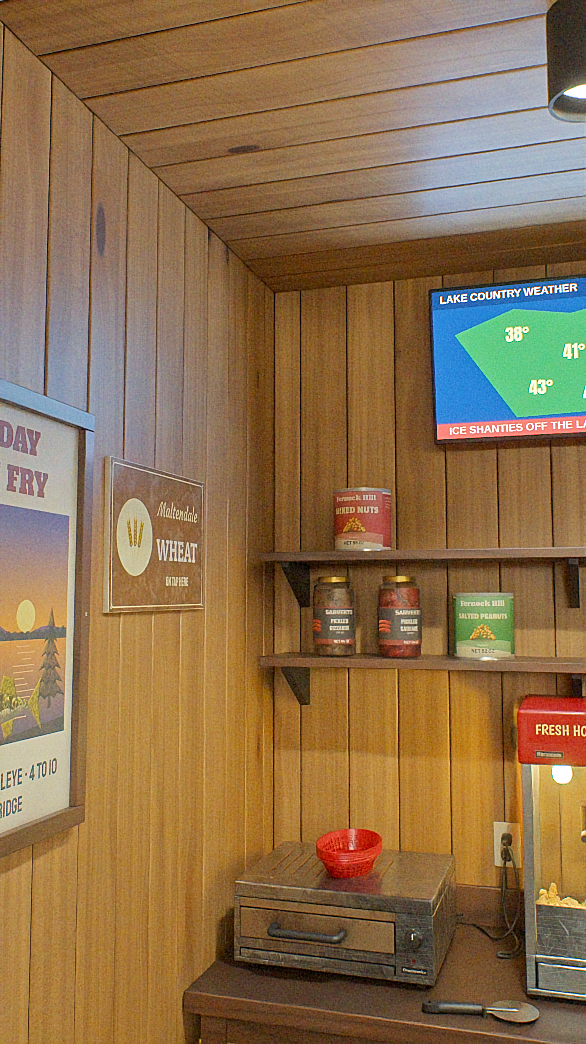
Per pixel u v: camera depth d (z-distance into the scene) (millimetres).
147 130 1822
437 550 2340
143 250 1952
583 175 2016
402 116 1769
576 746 1994
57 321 1620
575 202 2154
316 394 2729
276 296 2796
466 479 2573
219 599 2307
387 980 2088
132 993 1814
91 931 1672
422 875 2214
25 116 1543
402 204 2164
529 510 2514
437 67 1605
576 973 1963
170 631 2027
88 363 1722
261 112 1757
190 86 1665
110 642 1768
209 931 2188
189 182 2049
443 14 1460
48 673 1535
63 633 1583
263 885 2150
